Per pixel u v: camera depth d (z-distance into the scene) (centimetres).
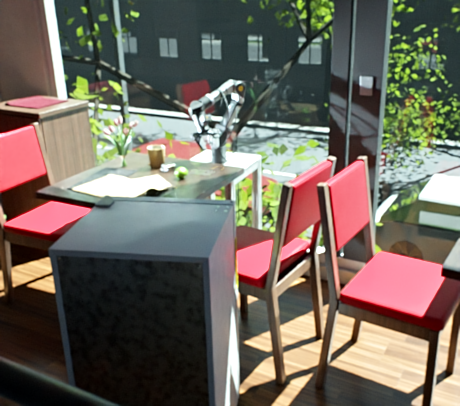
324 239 207.6
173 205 195.0
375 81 269.5
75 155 352.5
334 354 253.1
